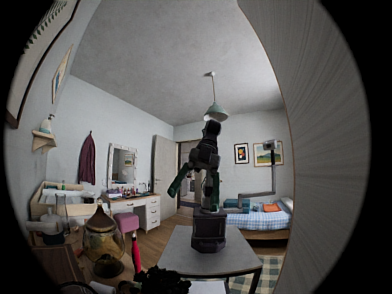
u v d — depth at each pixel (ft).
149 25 2.804
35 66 0.472
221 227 1.877
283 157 6.669
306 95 0.438
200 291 1.865
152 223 6.690
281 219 3.787
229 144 9.070
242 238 2.041
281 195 6.304
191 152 1.041
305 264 0.261
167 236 6.331
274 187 2.069
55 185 2.394
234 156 8.702
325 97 0.267
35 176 1.301
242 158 8.321
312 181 0.429
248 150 8.154
